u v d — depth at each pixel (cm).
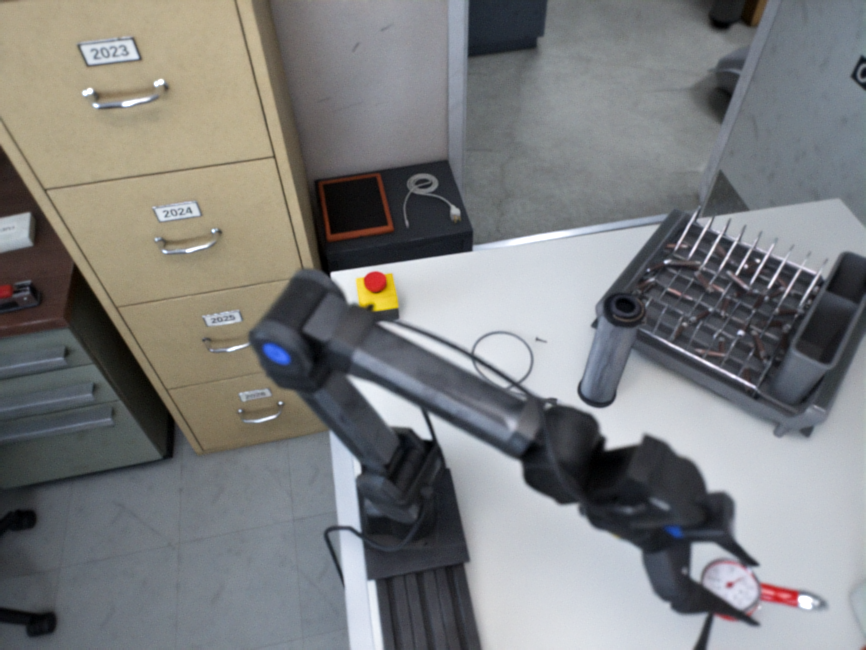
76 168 113.7
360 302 114.9
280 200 127.8
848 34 165.3
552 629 85.8
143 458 177.7
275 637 160.2
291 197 127.8
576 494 57.2
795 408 100.5
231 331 153.7
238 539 175.8
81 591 168.1
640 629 85.6
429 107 191.3
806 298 113.6
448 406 59.0
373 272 116.0
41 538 177.2
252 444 193.0
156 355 154.7
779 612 86.5
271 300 148.5
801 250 128.0
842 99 170.5
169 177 118.9
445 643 81.3
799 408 100.5
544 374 111.1
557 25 345.8
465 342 115.7
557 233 246.7
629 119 291.6
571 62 322.5
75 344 139.3
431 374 59.8
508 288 123.5
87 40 98.1
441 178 199.9
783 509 95.3
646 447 57.0
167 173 118.3
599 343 96.2
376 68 178.6
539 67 320.3
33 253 140.2
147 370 158.1
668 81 310.0
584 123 290.5
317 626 161.6
